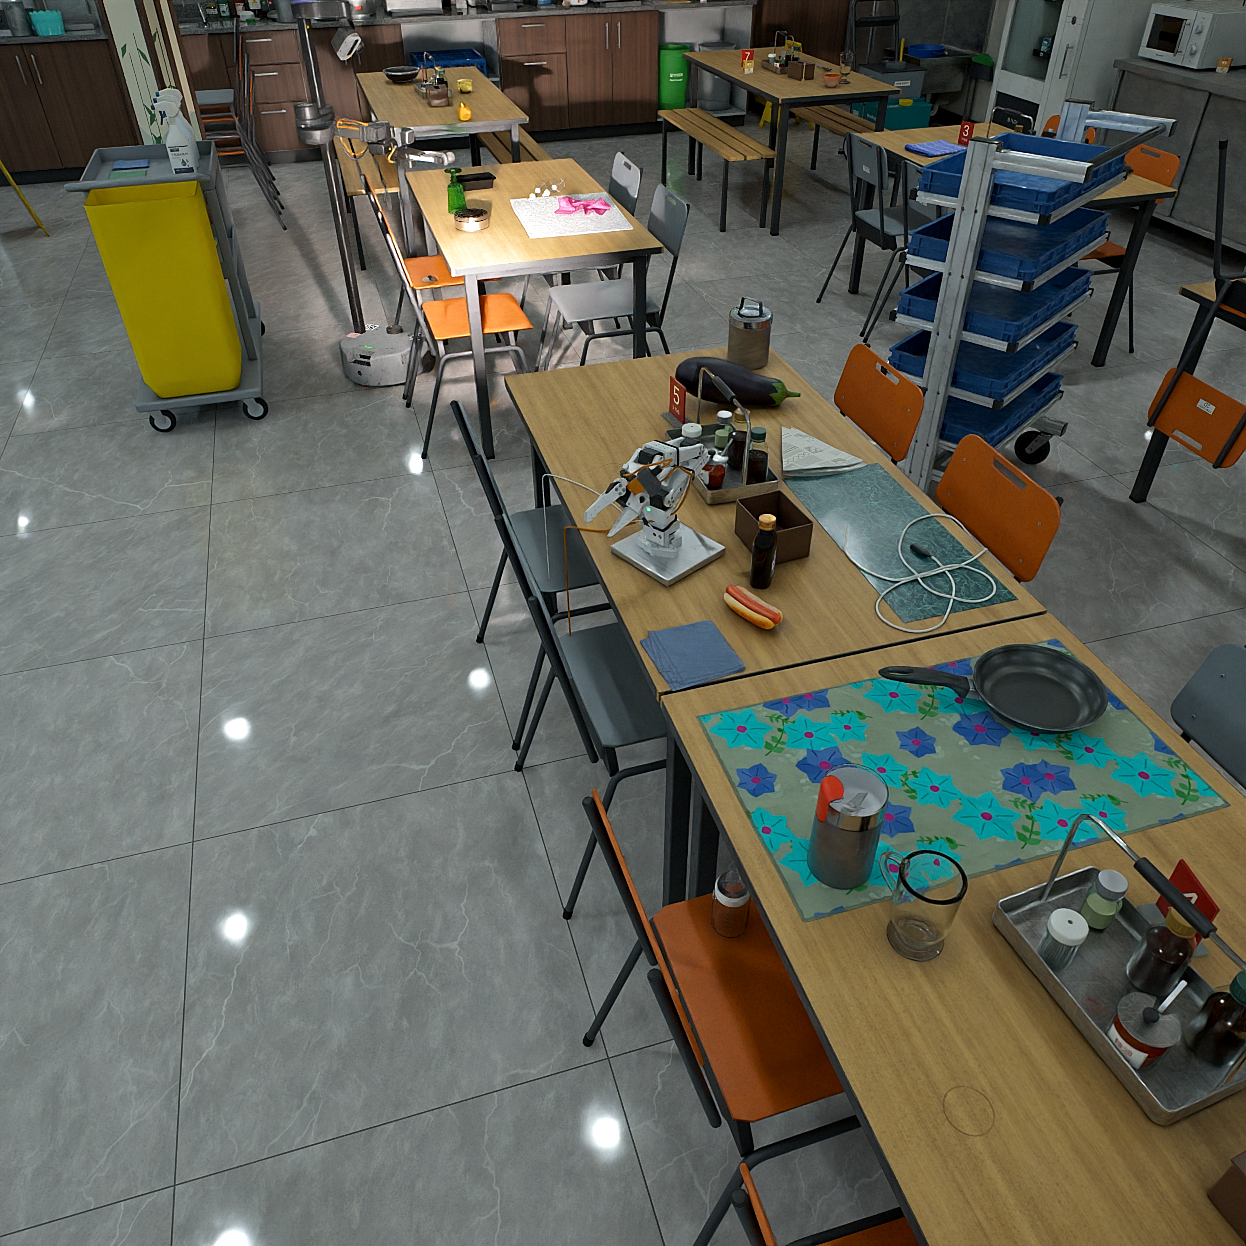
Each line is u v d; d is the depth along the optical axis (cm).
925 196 288.9
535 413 242.0
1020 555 204.1
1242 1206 96.6
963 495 220.5
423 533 337.1
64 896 221.6
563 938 211.7
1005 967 121.8
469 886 222.5
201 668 282.8
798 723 155.8
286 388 428.8
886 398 247.3
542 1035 194.5
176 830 236.2
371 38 696.9
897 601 180.4
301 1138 179.5
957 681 156.9
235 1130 180.7
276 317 493.9
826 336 467.2
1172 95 533.2
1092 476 362.1
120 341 472.0
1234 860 134.1
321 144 387.0
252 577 317.8
